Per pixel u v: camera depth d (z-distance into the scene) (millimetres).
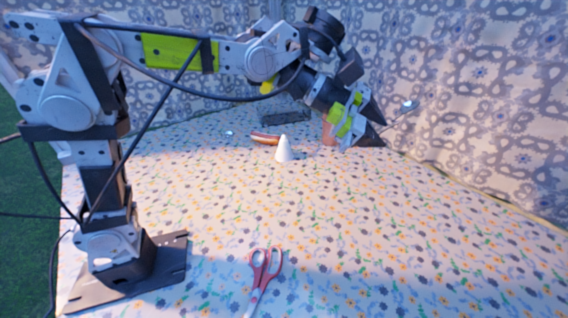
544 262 484
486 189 648
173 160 776
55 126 250
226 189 662
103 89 247
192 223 564
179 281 444
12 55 622
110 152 302
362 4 724
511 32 497
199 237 532
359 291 436
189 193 648
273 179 698
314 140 883
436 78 645
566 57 444
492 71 546
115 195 327
